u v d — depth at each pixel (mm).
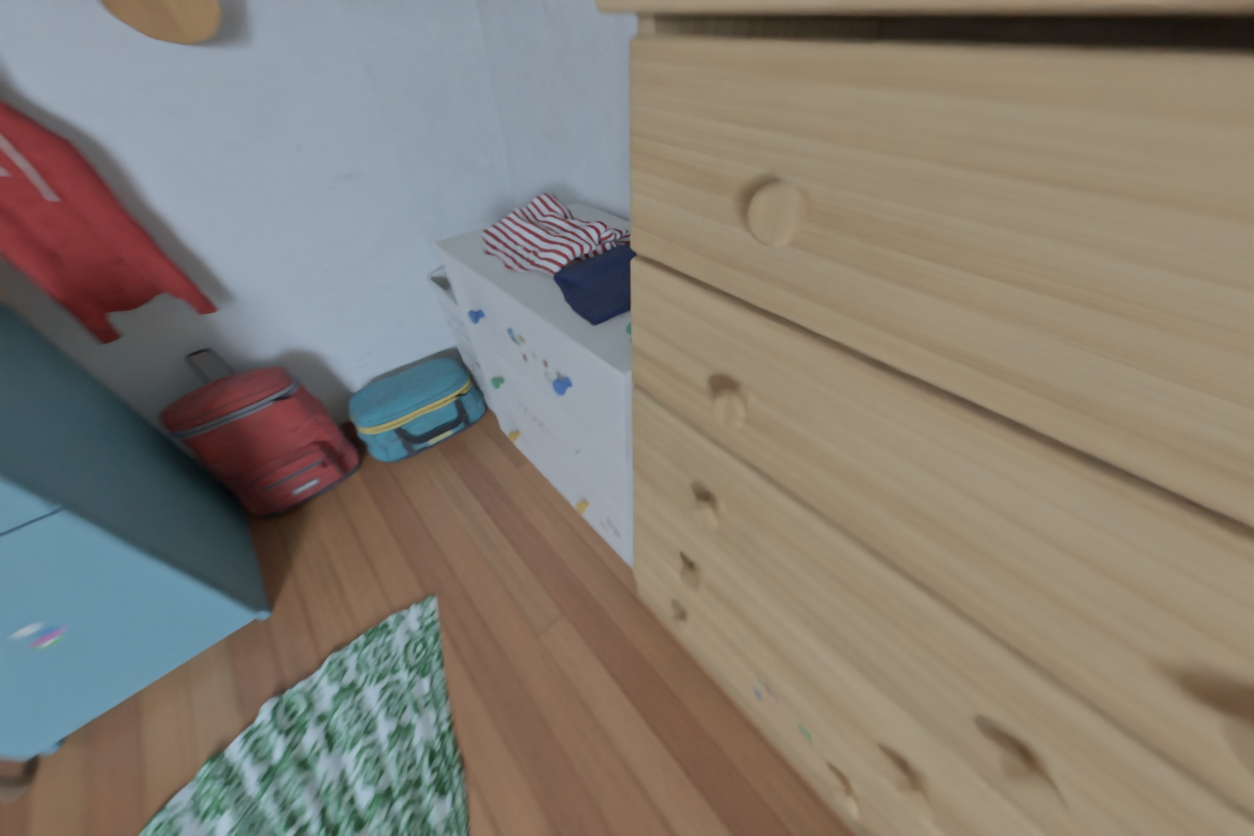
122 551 715
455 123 1186
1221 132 148
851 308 279
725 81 268
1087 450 222
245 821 741
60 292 797
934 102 200
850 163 238
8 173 703
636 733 848
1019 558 278
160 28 723
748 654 704
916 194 223
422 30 1034
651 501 692
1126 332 190
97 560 697
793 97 244
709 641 819
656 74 302
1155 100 155
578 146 1054
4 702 708
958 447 272
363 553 1130
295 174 1006
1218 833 269
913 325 256
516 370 951
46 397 749
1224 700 231
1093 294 192
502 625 998
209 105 860
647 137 335
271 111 925
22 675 706
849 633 461
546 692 899
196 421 967
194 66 822
